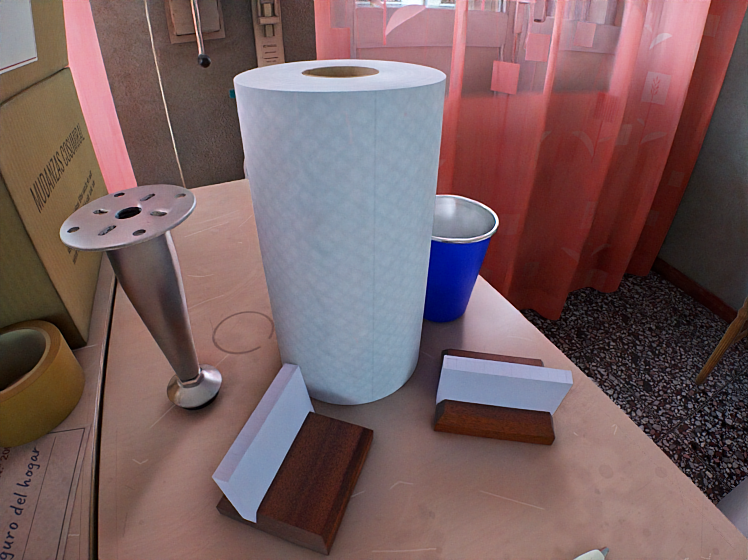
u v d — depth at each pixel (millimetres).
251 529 233
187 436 286
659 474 255
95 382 323
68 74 462
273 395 249
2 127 260
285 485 241
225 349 360
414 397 320
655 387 1215
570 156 1153
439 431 293
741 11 1033
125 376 330
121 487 249
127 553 213
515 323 391
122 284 231
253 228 542
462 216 389
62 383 286
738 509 650
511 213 1056
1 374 305
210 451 277
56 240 341
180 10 662
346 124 187
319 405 313
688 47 1013
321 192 208
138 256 219
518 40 1052
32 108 327
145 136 801
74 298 354
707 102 1227
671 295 1612
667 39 1030
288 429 260
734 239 1375
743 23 1115
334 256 231
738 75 1191
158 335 260
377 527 236
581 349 1368
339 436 270
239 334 376
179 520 234
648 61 1068
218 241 514
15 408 251
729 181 1341
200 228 543
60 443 270
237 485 209
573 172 1175
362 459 266
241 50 788
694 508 230
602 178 1131
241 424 296
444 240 318
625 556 211
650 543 216
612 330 1443
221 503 232
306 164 200
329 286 244
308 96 180
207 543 224
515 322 392
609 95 992
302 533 219
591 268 1546
